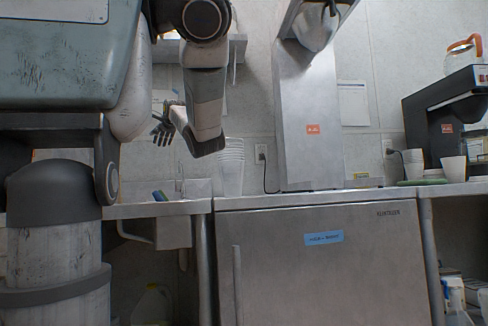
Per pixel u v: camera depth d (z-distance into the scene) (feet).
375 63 5.317
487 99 3.810
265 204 2.652
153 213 2.500
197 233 2.646
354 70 5.245
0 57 0.993
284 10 3.811
